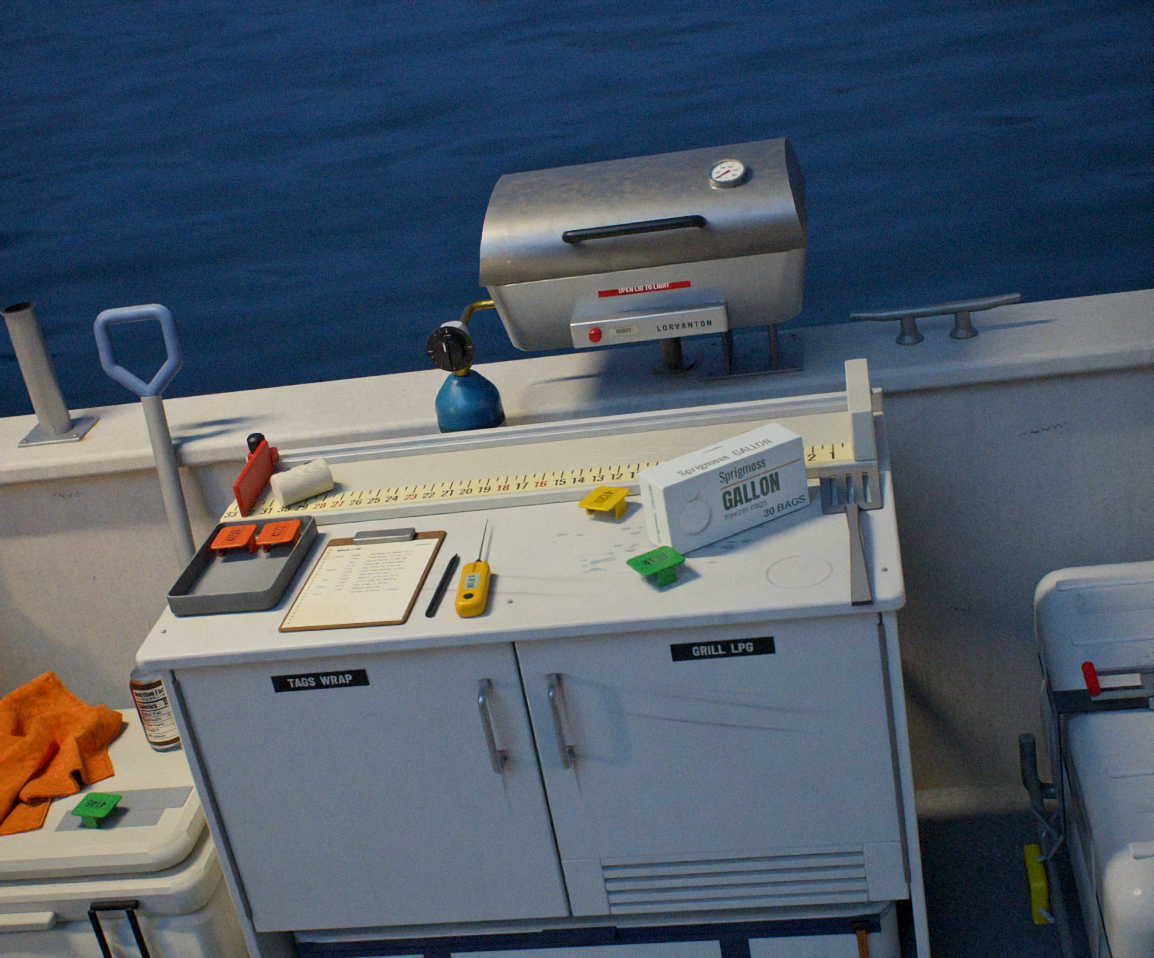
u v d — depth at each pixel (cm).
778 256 230.9
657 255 233.1
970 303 251.1
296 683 204.0
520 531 214.9
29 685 258.3
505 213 238.5
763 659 194.8
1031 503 256.3
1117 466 252.0
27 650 291.1
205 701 206.9
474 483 226.0
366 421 262.5
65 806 236.6
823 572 192.7
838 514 204.7
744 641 193.9
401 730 205.4
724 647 194.6
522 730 203.2
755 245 230.7
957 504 257.9
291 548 220.9
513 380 267.8
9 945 231.6
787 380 249.7
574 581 200.6
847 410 227.0
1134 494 253.7
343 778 209.7
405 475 232.2
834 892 209.3
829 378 248.4
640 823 207.3
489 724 198.9
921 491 257.6
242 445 264.7
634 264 233.8
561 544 209.8
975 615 266.0
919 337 254.1
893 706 195.3
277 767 210.1
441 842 212.3
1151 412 247.6
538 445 233.9
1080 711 216.4
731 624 193.2
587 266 234.9
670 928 219.9
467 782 207.7
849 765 199.9
